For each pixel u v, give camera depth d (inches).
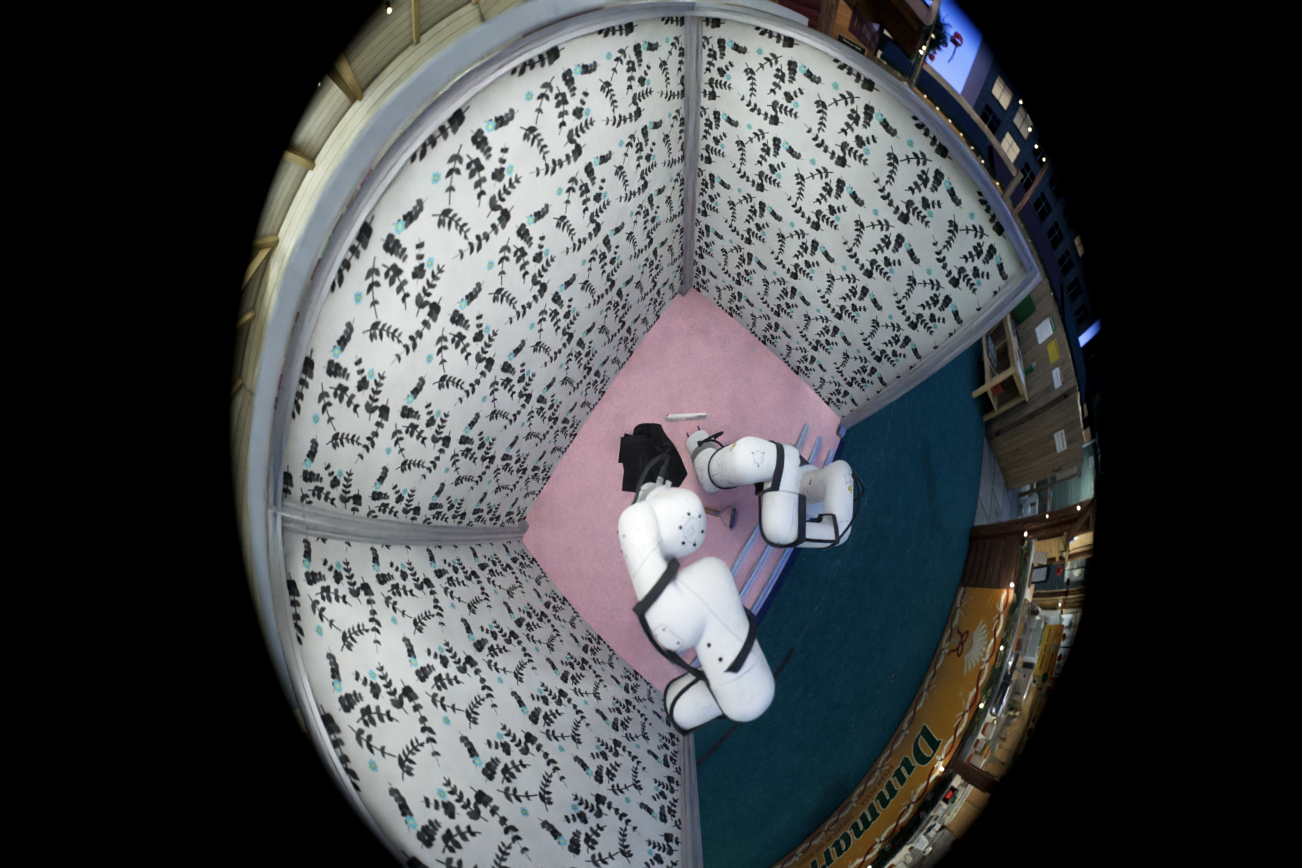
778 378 35.70
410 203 5.72
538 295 17.38
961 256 8.24
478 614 15.44
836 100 8.94
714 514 31.12
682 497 13.32
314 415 3.69
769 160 16.86
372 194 3.24
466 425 16.48
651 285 31.36
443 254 9.04
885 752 35.69
